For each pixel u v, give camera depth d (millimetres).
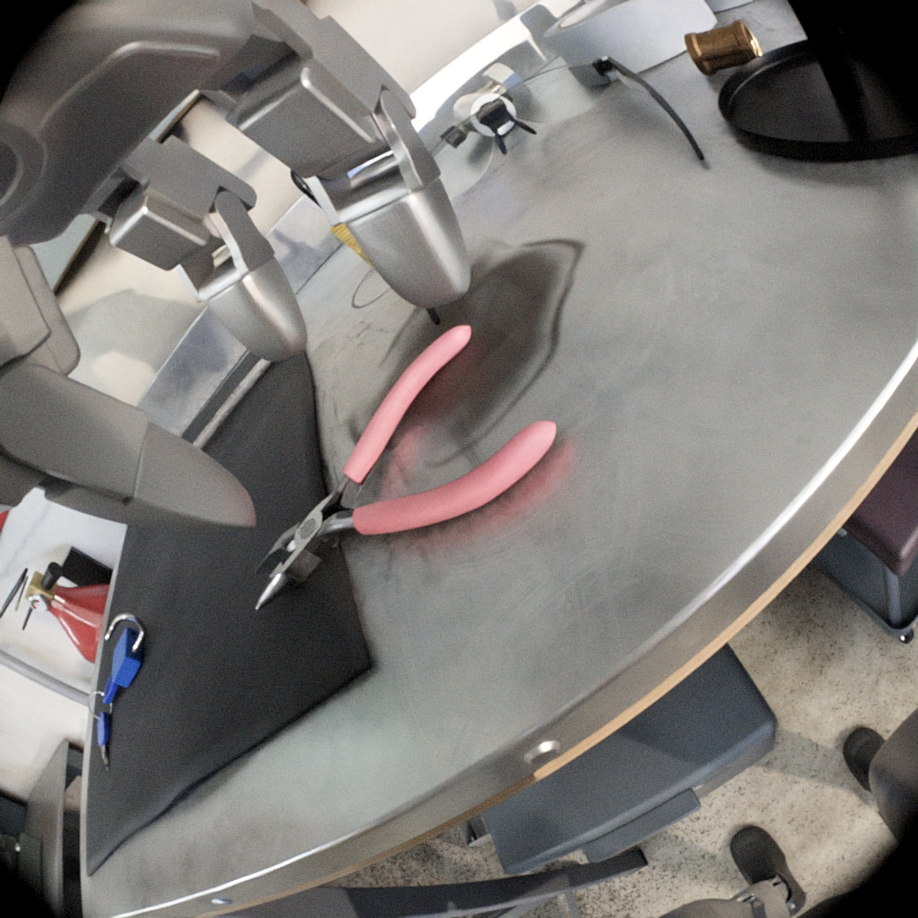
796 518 84
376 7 339
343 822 113
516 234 217
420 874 928
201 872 135
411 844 129
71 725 722
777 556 90
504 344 176
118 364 457
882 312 82
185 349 450
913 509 364
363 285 324
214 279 139
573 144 235
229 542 250
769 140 122
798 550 92
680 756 395
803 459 86
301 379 295
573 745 107
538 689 102
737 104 153
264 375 361
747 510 90
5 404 53
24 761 754
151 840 167
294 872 121
